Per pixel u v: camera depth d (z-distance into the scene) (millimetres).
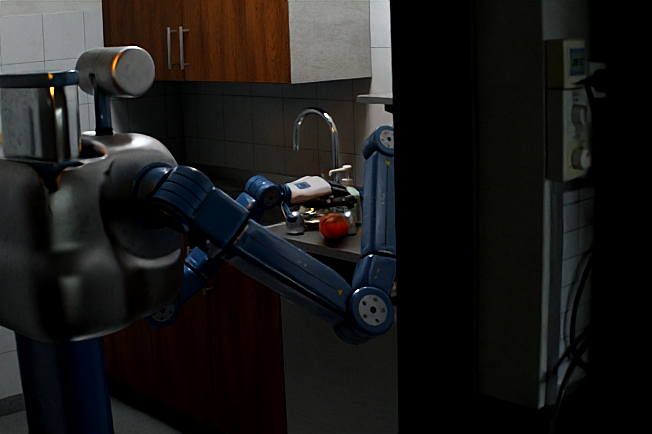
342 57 3310
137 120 4148
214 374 3432
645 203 1583
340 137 3591
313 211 3045
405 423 1896
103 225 1985
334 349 2925
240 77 3326
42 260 1912
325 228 2897
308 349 3017
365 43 3378
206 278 2657
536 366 1645
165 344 3646
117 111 4071
